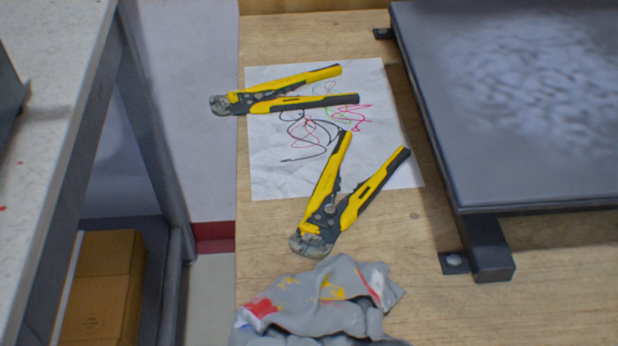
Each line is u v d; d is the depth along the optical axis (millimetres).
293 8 1070
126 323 1145
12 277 518
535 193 538
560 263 659
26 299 529
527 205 540
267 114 853
